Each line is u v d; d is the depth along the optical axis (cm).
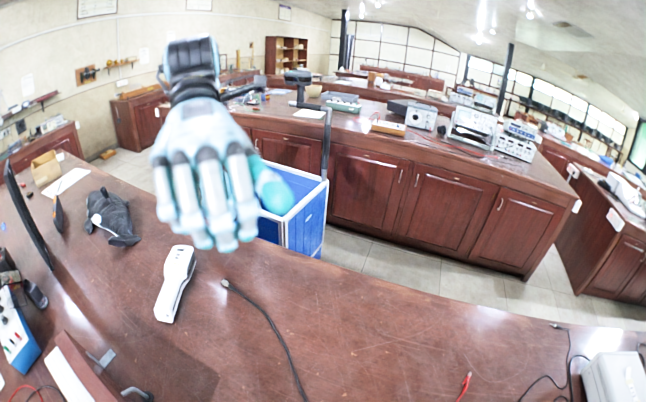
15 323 26.6
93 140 311.1
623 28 98.4
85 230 69.7
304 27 835.7
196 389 37.6
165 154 20.5
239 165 21.6
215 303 56.0
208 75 28.0
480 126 169.9
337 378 43.3
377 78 409.6
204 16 434.4
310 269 68.1
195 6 399.1
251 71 544.7
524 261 161.9
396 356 47.4
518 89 851.3
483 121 167.9
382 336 51.8
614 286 122.1
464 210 165.9
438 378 42.2
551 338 44.9
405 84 615.9
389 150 169.5
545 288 162.4
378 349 49.0
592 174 174.8
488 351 46.0
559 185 132.4
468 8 406.8
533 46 511.6
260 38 639.9
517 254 162.2
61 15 164.9
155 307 47.4
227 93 31.1
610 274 121.8
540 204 138.0
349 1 601.1
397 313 57.0
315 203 146.2
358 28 1009.5
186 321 50.5
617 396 14.6
